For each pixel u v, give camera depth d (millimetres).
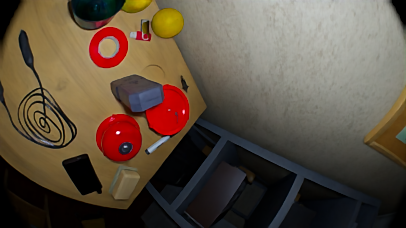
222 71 317
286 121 302
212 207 452
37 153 96
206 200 477
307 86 189
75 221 629
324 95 173
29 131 80
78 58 144
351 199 238
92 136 210
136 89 155
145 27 214
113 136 210
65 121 152
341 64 113
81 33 129
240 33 200
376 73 65
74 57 137
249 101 344
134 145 250
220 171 537
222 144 549
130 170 303
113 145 210
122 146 226
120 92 169
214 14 194
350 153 190
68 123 158
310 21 108
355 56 86
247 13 160
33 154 86
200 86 449
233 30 203
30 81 70
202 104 477
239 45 223
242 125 486
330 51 115
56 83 122
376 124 97
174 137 421
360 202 164
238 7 159
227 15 183
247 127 472
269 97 282
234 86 335
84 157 189
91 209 844
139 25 210
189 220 1393
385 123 68
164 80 317
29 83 69
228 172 523
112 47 189
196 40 279
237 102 386
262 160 664
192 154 864
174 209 431
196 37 270
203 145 1189
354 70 99
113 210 1111
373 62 62
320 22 98
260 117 368
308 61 155
